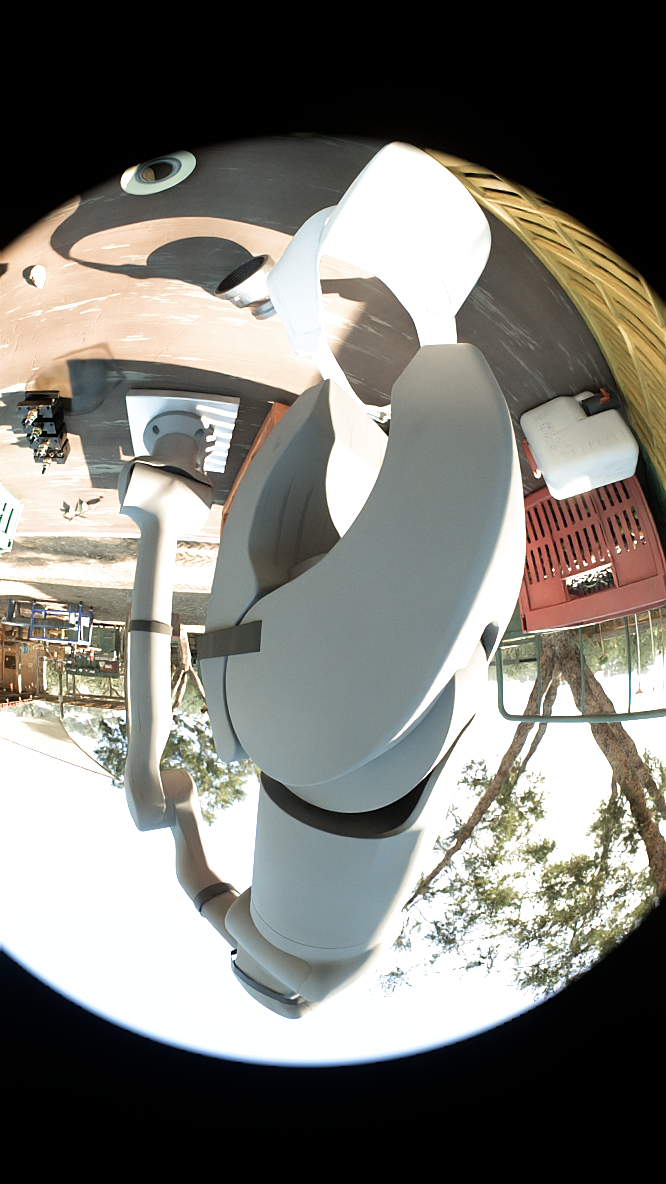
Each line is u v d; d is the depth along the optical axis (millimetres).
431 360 50
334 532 99
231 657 70
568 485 257
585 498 352
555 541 434
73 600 3703
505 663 4026
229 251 107
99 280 88
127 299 126
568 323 109
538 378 211
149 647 250
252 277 116
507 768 2374
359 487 100
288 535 84
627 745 1543
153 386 252
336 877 51
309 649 53
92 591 3278
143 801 195
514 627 990
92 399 237
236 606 72
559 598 429
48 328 108
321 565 54
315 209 67
